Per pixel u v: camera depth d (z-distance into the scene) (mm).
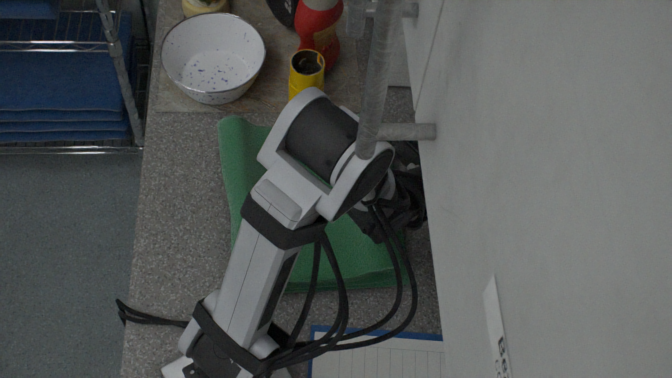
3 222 2008
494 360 303
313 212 637
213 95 1086
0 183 2069
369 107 384
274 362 756
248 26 1154
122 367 923
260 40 1141
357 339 959
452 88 373
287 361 745
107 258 1975
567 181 227
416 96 469
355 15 456
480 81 323
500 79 294
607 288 200
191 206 1048
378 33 339
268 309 713
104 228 2020
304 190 628
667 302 170
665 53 170
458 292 364
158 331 951
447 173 386
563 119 230
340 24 1245
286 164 637
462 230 356
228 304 722
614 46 195
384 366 943
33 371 1807
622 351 192
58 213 2033
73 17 1959
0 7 1599
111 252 1984
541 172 249
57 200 2054
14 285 1917
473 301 337
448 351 386
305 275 964
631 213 186
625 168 189
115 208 2054
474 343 335
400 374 939
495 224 302
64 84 1844
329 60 1150
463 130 352
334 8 1057
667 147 169
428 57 434
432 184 423
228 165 1000
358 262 970
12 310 1883
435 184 415
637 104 183
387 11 326
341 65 1199
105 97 1839
